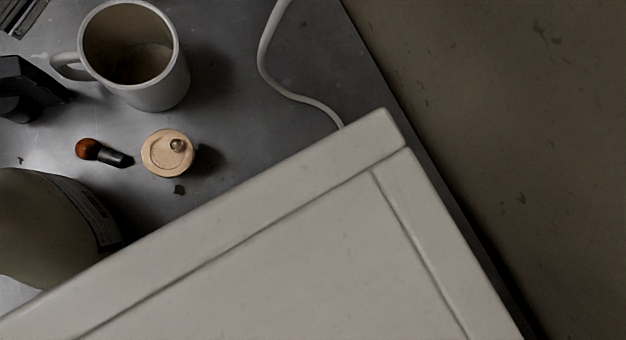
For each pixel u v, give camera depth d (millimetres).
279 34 496
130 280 198
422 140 531
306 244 212
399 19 441
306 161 217
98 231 374
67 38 459
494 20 327
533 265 453
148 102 417
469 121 421
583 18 263
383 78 510
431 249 222
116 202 447
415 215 223
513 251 475
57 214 328
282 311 207
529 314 518
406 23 433
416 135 508
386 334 213
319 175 217
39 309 191
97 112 454
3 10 441
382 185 223
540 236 416
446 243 224
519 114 354
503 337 222
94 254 352
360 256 216
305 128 488
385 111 228
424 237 222
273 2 499
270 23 299
